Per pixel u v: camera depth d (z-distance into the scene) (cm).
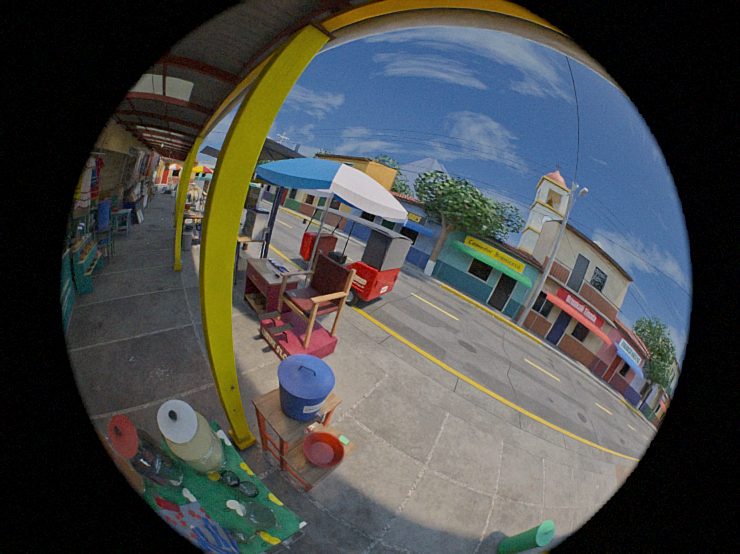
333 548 41.2
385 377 257.6
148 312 139.8
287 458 81.6
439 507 92.2
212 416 107.0
